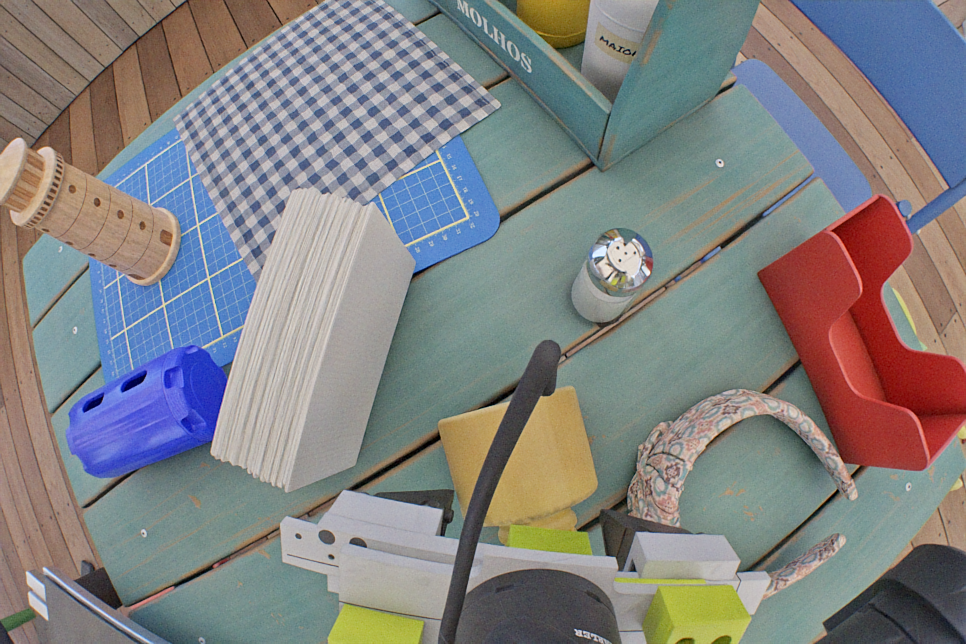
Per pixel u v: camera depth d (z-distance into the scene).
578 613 0.118
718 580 0.157
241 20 1.349
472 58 0.350
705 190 0.311
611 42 0.253
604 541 0.220
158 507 0.304
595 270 0.226
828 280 0.222
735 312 0.293
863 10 0.355
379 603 0.146
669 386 0.289
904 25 0.319
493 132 0.334
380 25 0.363
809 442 0.254
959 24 1.120
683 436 0.252
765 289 0.293
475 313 0.310
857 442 0.240
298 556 0.169
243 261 0.332
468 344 0.306
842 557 0.250
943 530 0.817
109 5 1.189
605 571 0.137
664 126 0.311
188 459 0.309
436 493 0.227
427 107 0.340
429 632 0.146
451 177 0.328
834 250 0.208
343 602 0.147
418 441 0.298
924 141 0.372
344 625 0.136
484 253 0.317
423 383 0.304
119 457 0.257
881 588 0.060
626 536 0.190
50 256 0.364
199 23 1.381
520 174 0.326
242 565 0.290
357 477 0.297
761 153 0.313
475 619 0.123
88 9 1.131
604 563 0.139
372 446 0.299
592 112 0.274
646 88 0.236
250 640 0.278
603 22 0.244
